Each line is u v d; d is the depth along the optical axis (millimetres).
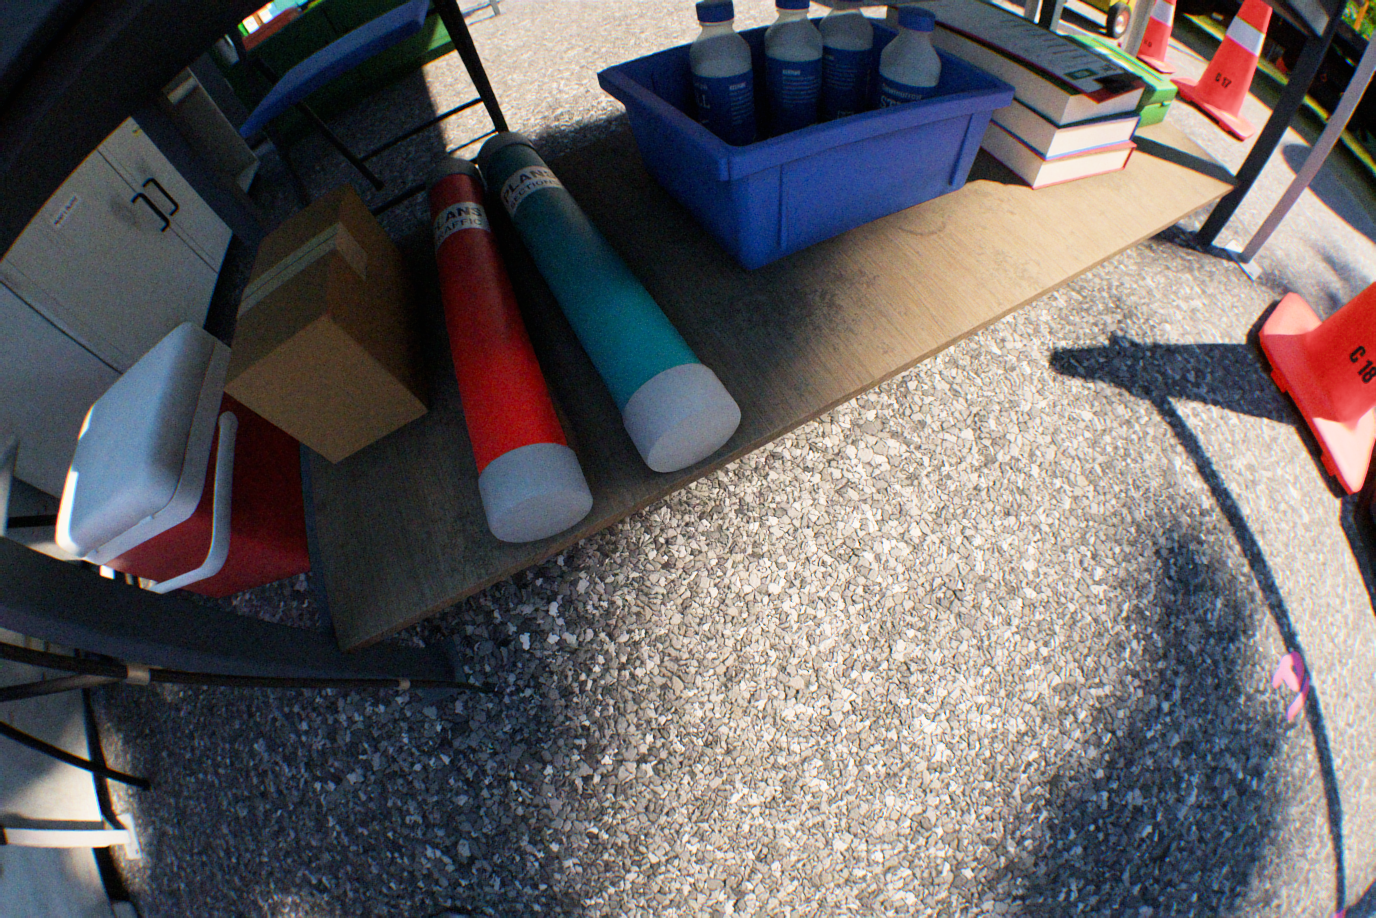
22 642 412
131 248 635
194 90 944
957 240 449
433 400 458
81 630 135
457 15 589
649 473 393
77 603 137
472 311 395
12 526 361
